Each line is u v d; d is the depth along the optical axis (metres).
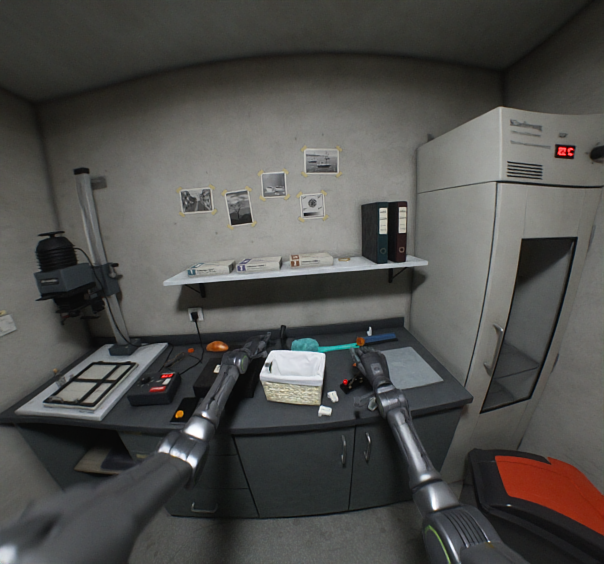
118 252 1.106
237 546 0.828
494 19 0.640
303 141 1.003
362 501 0.884
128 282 1.153
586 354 0.707
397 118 0.982
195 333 1.247
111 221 1.061
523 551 0.610
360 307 1.239
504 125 0.535
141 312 1.202
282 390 0.767
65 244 0.757
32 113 0.863
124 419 0.709
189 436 0.451
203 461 0.412
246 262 0.988
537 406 0.911
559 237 0.633
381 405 0.562
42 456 0.786
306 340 1.105
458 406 0.736
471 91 0.941
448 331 0.910
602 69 0.609
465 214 0.757
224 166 1.020
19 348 0.797
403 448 0.455
